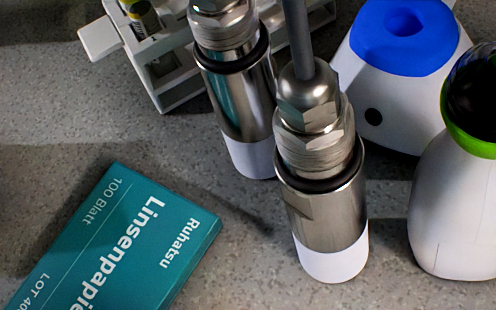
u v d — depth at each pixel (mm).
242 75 307
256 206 379
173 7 401
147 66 420
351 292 341
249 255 363
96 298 353
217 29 286
